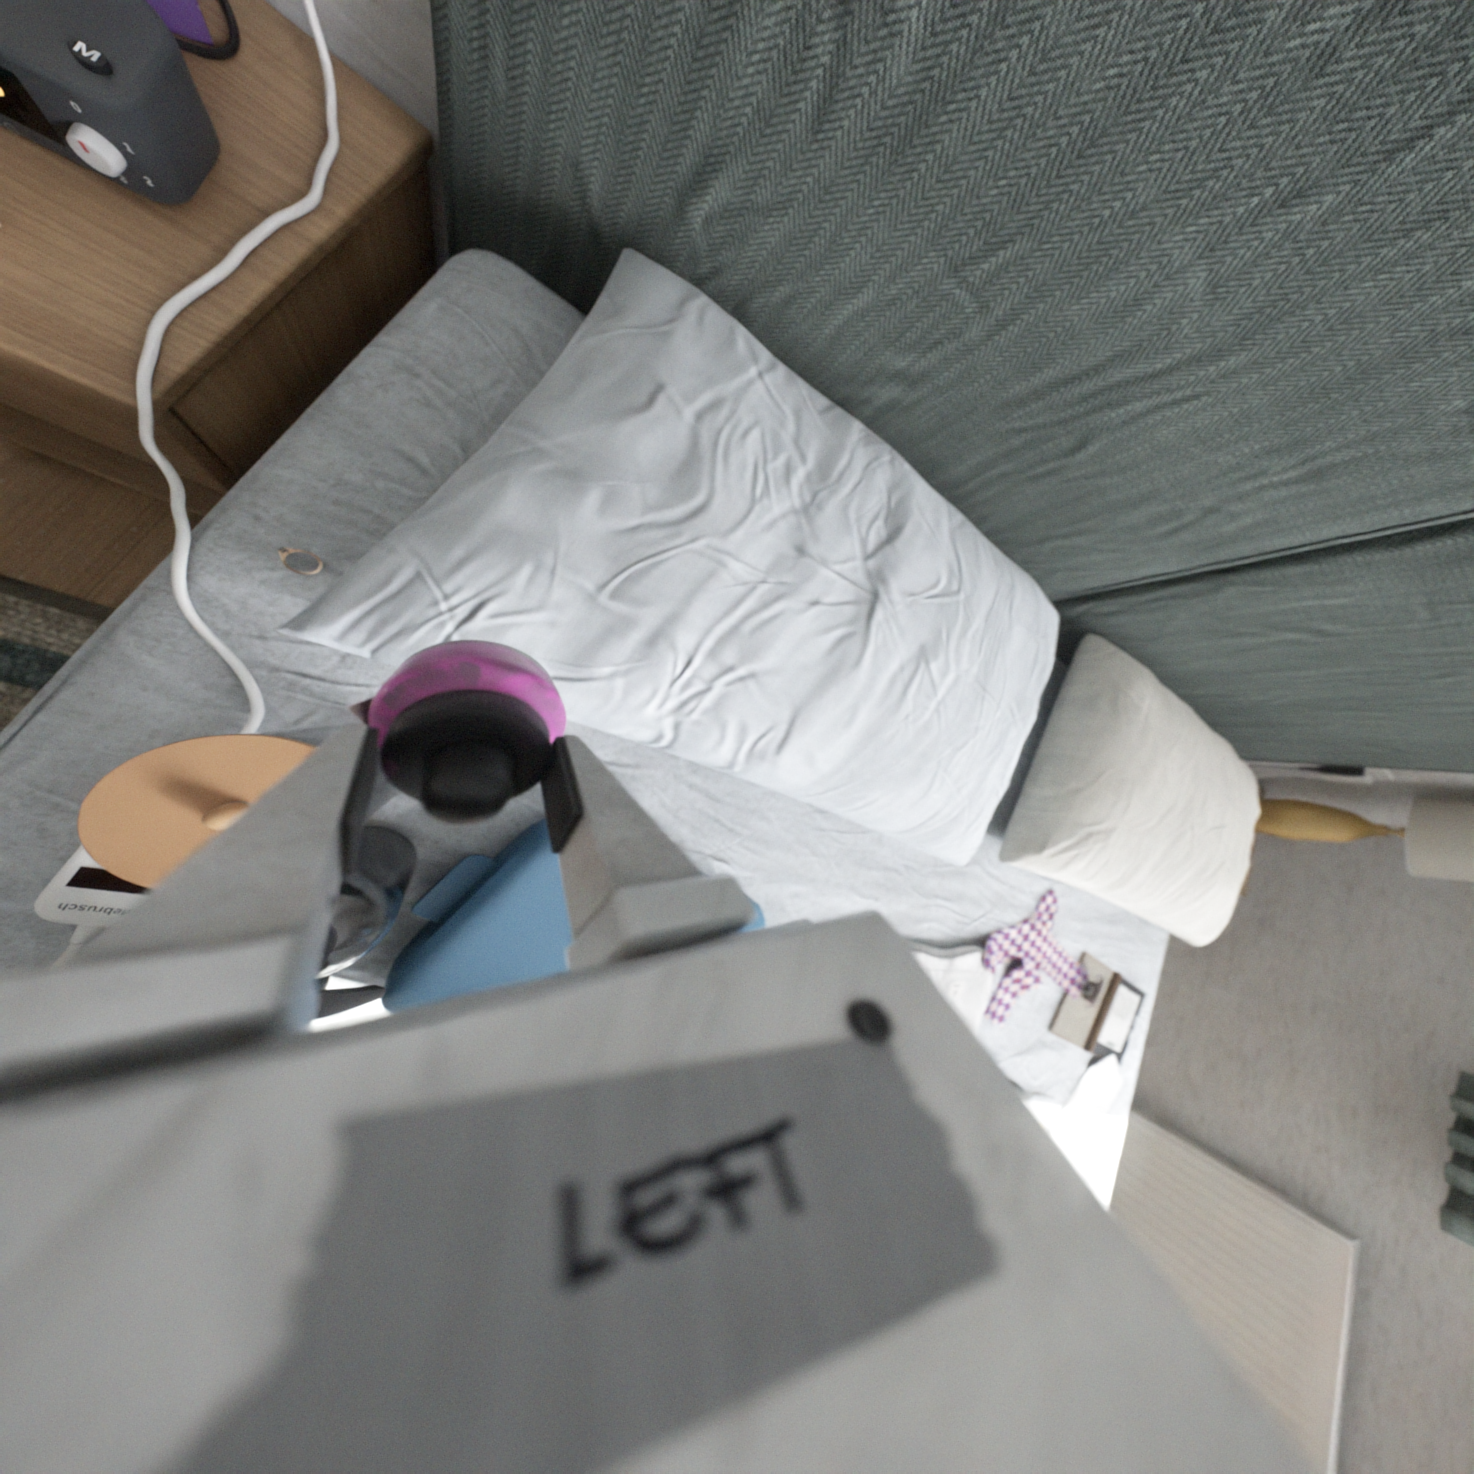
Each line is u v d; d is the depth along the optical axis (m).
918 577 0.359
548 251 0.375
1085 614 0.641
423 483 0.327
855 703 0.343
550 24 0.256
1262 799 1.144
